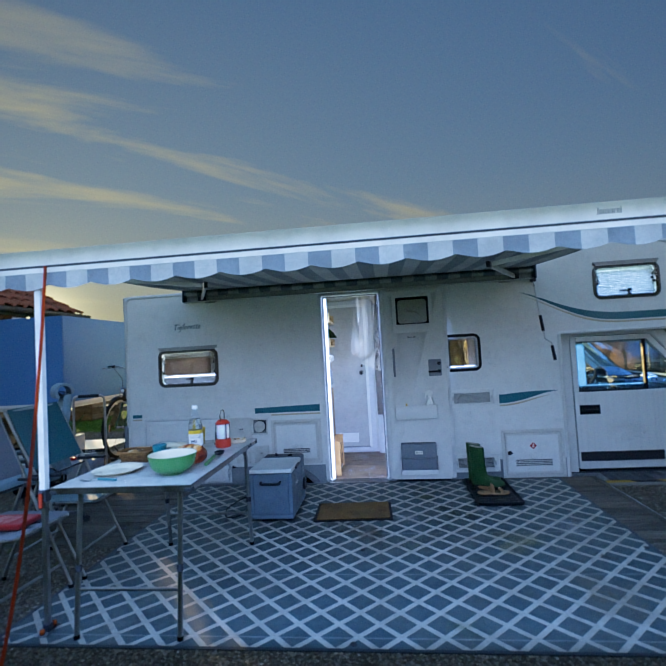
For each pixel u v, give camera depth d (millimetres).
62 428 3241
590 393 4442
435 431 4392
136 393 4825
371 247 2108
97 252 2257
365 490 4197
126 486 2132
